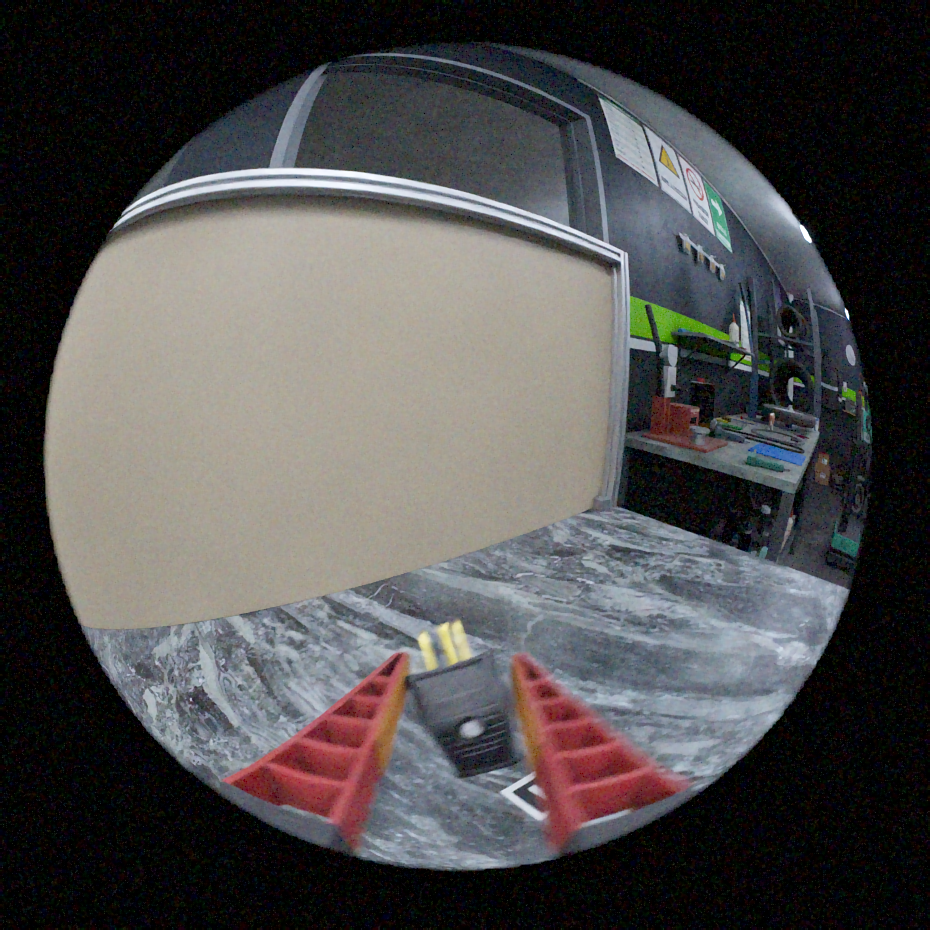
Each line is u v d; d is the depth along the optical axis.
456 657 0.139
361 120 1.346
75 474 0.274
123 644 0.299
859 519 1.912
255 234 0.365
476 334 0.579
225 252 0.350
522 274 0.605
